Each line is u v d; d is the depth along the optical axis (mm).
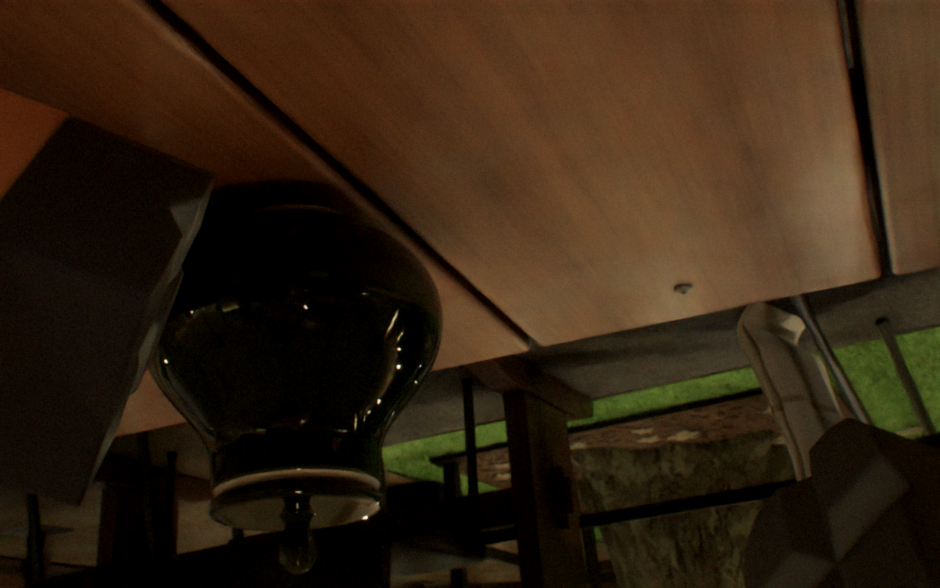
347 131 296
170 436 3102
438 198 335
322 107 285
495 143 308
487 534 3420
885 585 73
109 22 247
